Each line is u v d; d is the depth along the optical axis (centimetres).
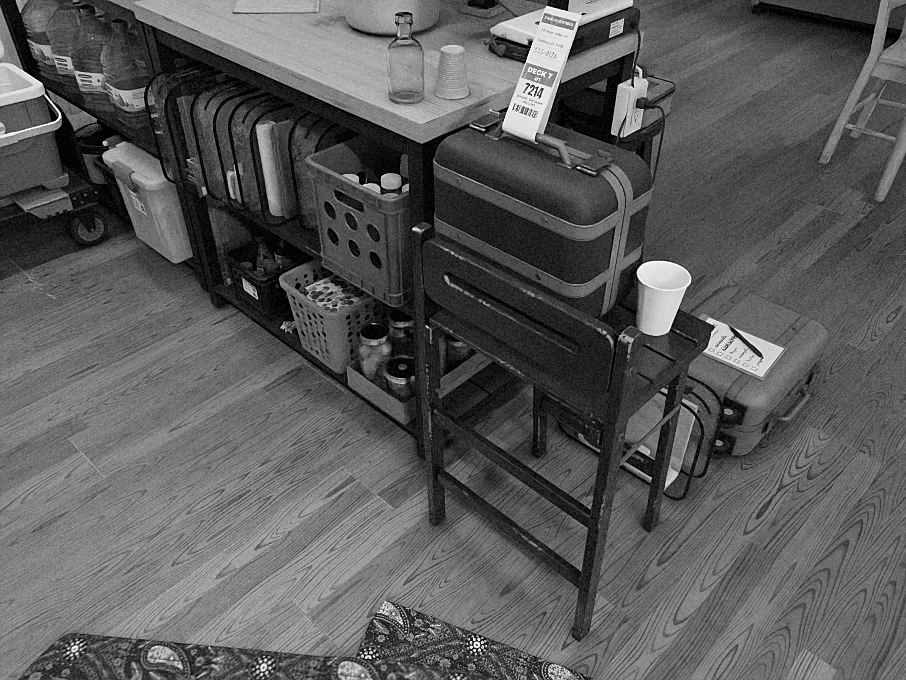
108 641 153.5
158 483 186.3
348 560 169.5
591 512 129.8
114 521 177.6
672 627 157.9
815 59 420.3
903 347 228.9
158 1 187.5
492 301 122.4
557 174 116.8
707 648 154.5
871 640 156.5
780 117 360.1
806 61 418.0
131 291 248.2
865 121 336.5
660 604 161.9
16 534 174.9
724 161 324.5
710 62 417.2
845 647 155.2
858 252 269.5
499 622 158.3
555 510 180.6
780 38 447.6
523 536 152.5
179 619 158.5
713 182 309.8
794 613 160.8
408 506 181.2
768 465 192.3
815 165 321.7
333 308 196.2
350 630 156.7
